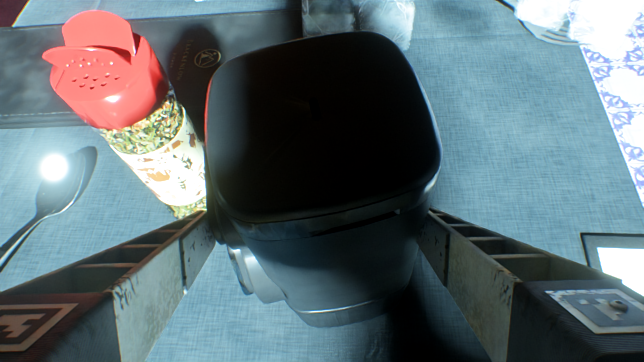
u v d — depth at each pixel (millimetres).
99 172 314
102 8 424
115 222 290
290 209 104
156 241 114
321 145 114
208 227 135
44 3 437
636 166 277
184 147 227
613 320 61
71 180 307
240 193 108
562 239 256
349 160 110
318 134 116
